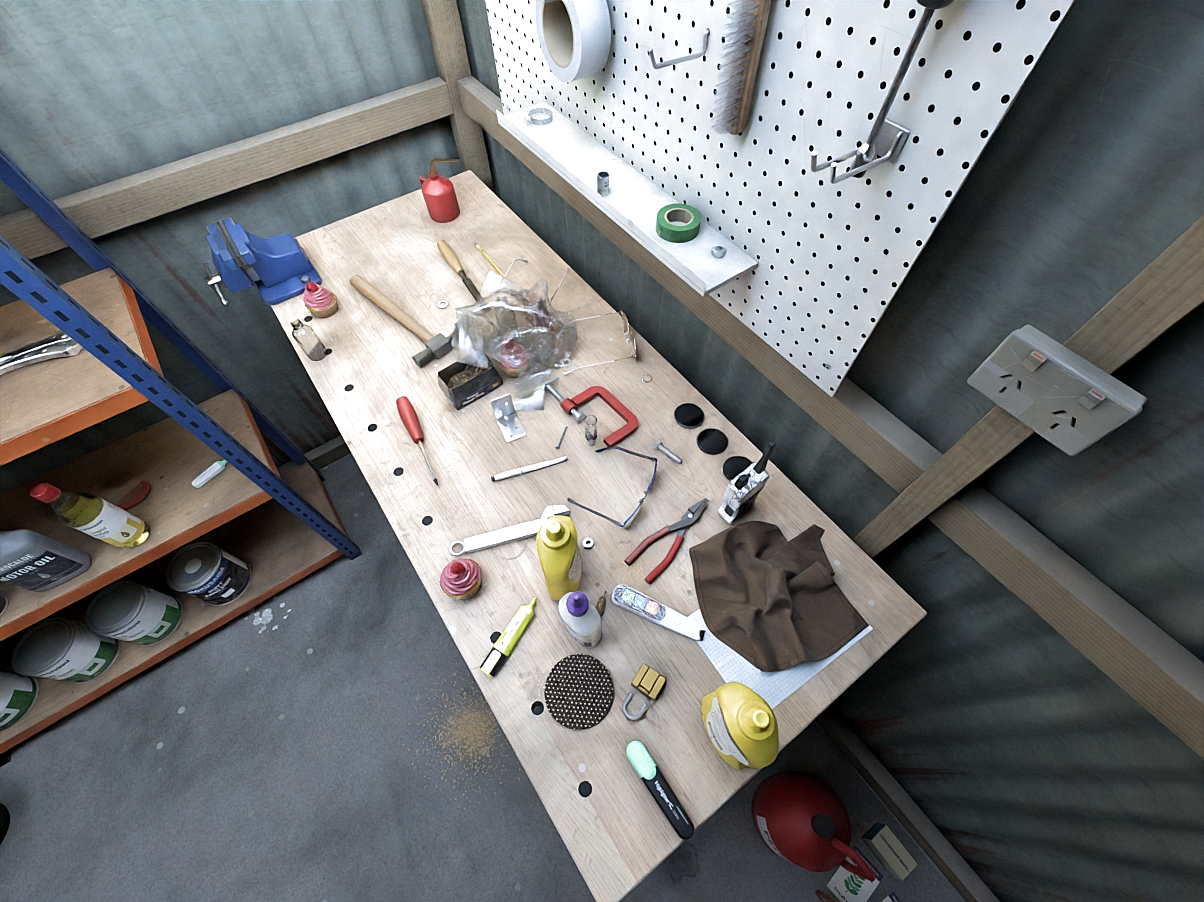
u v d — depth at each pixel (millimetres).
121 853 1369
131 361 927
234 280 1120
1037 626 754
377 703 1545
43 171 1030
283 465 1893
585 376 1046
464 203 1348
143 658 1526
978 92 409
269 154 1177
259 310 1470
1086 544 635
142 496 1310
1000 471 679
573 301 1157
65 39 928
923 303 639
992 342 599
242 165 1162
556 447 952
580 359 1069
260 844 1375
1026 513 683
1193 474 504
